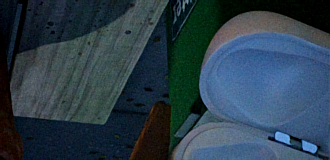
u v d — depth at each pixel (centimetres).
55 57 49.7
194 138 9.2
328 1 98.4
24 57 49.3
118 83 53.9
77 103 56.5
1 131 38.7
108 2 44.0
